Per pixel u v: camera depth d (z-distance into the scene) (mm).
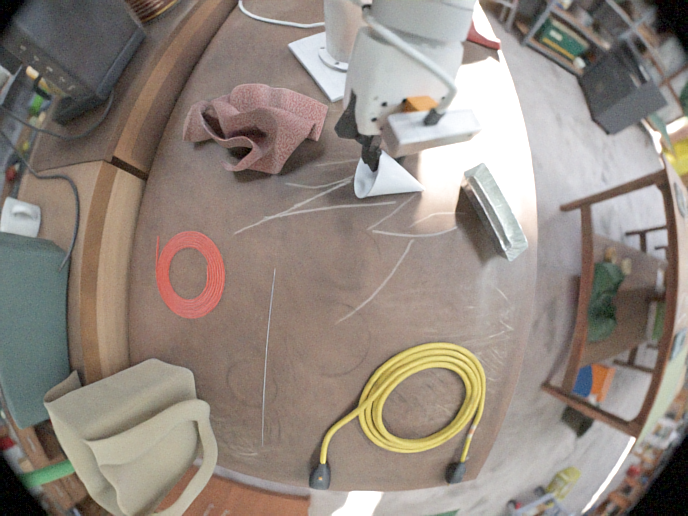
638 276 803
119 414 135
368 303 308
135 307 308
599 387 704
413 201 323
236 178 330
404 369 281
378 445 276
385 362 299
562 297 1070
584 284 887
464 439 278
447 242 316
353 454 280
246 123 297
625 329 765
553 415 964
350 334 304
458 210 321
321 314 307
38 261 148
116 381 189
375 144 238
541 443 933
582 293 891
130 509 70
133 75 255
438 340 301
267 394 294
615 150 1207
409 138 154
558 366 1015
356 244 317
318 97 344
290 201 325
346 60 323
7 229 138
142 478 122
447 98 125
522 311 303
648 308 765
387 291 310
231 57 362
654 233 1102
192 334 304
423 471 271
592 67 1010
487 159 331
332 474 274
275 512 727
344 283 312
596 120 1165
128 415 145
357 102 181
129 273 330
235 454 278
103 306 262
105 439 91
